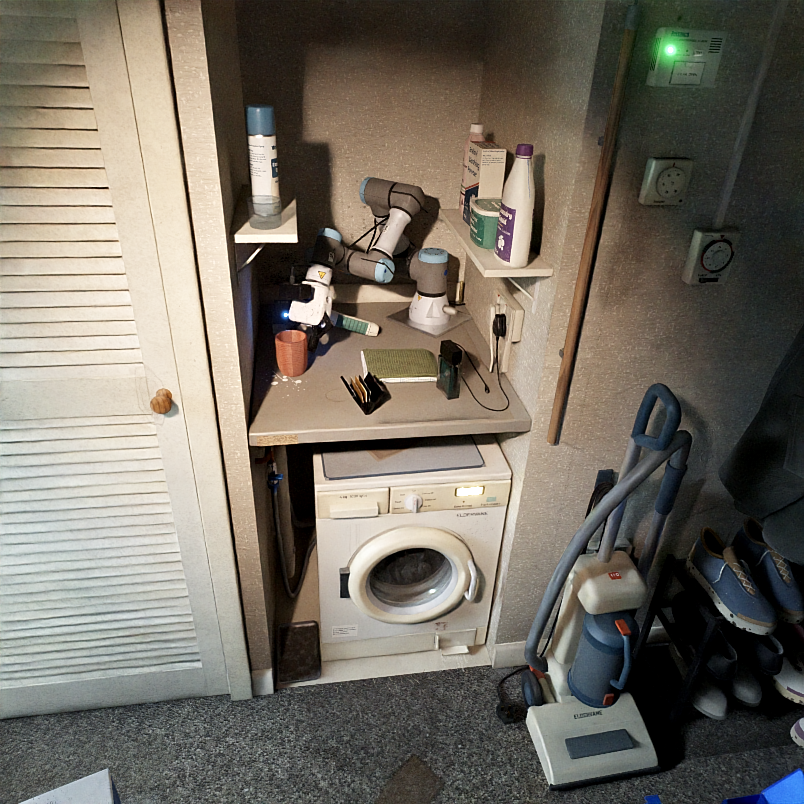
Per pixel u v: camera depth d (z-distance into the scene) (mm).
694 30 1087
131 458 1392
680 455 1430
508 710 1832
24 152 1066
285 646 2005
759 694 1794
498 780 1685
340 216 1940
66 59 999
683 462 1440
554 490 1645
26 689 1709
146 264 1178
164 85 1019
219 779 1656
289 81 1731
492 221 1411
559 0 1264
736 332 1476
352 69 1740
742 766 1745
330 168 1864
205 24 1036
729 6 1113
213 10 1154
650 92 1168
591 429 1559
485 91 1776
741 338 1487
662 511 1515
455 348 1528
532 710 1766
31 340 1232
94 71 1010
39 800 818
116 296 1210
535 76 1406
